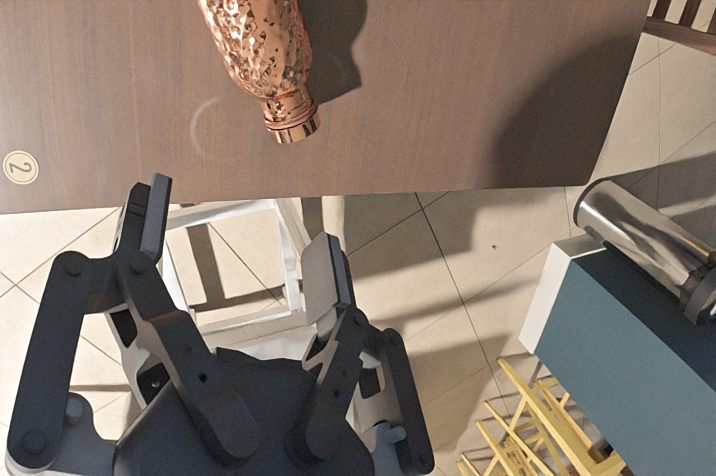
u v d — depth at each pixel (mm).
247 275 1447
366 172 495
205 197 444
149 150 399
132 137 387
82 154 377
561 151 585
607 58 528
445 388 2270
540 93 521
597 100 560
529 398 2096
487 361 2280
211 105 398
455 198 1584
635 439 1567
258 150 438
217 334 774
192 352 117
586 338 1805
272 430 124
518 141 549
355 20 402
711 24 632
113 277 125
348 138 466
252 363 135
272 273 1478
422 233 1617
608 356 1690
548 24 472
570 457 1870
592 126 582
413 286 1751
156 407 109
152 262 131
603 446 4314
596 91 551
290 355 793
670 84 1684
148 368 131
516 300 2067
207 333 1337
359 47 417
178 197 434
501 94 502
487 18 444
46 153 363
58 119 353
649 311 1564
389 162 499
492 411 2437
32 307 1225
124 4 327
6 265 1128
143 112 379
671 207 2190
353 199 1434
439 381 2209
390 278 1682
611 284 1702
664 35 705
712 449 1226
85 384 1450
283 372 139
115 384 1497
